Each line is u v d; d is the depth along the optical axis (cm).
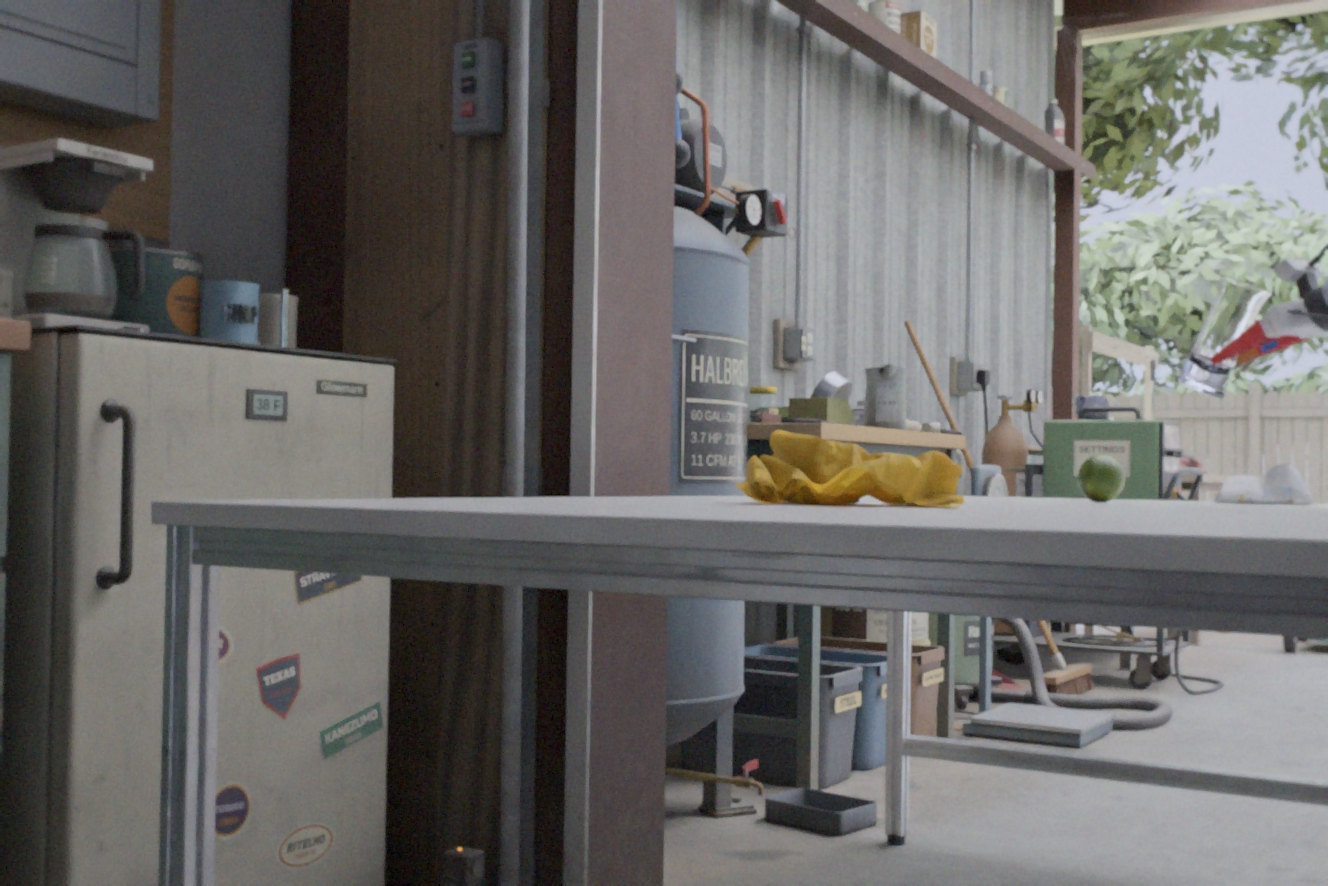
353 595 208.5
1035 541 93.5
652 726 241.8
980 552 95.4
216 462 187.4
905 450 380.4
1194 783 260.1
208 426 186.3
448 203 241.4
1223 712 465.2
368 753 211.2
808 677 331.2
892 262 527.2
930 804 326.6
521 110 219.9
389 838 244.9
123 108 226.8
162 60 247.1
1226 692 510.1
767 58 440.1
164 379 180.5
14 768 174.7
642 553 110.1
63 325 171.4
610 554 111.6
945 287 566.9
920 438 379.5
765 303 439.4
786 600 103.7
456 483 238.9
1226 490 234.1
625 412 234.7
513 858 218.6
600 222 228.5
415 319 244.8
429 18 244.8
